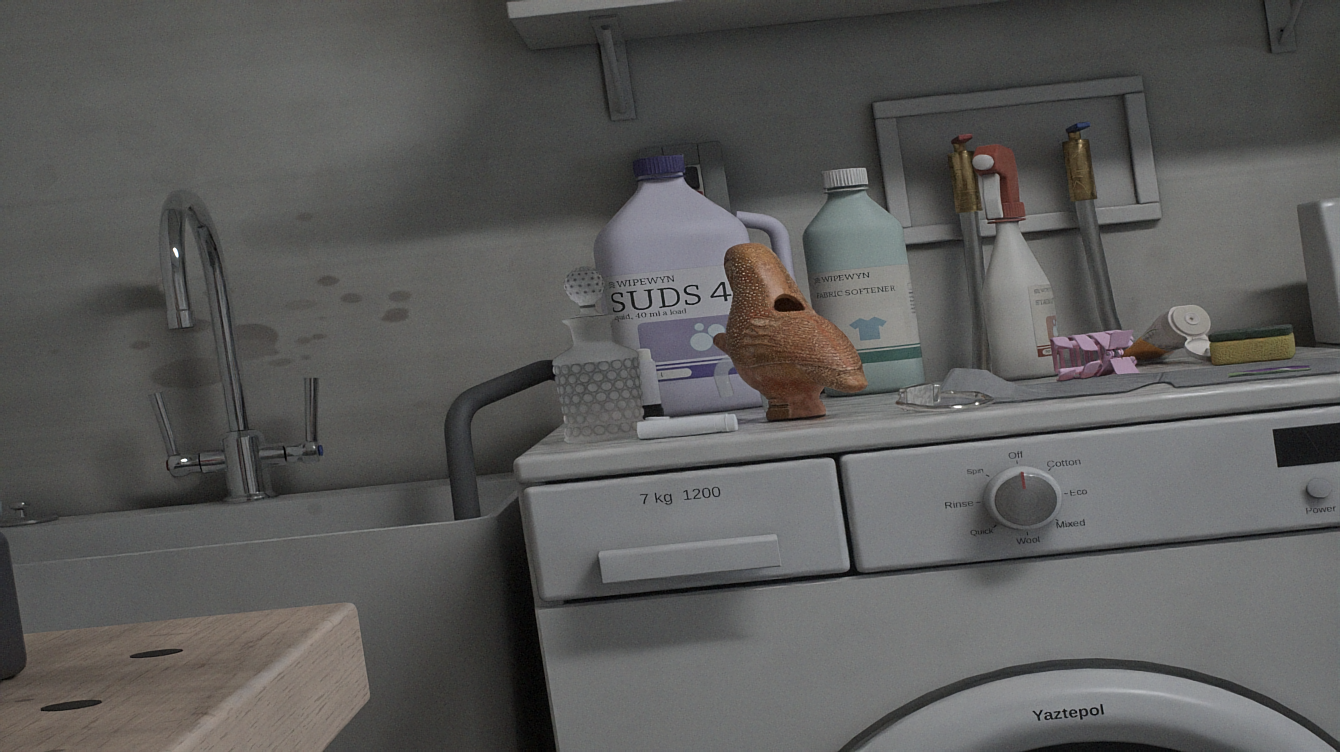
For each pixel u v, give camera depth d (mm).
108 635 979
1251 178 2448
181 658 876
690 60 2451
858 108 2451
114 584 1875
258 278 2465
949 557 1711
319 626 938
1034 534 1710
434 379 2467
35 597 1876
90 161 2463
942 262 2455
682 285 2147
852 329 2211
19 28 2459
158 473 2474
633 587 1715
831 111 2451
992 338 2201
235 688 781
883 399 2081
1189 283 2453
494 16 2452
